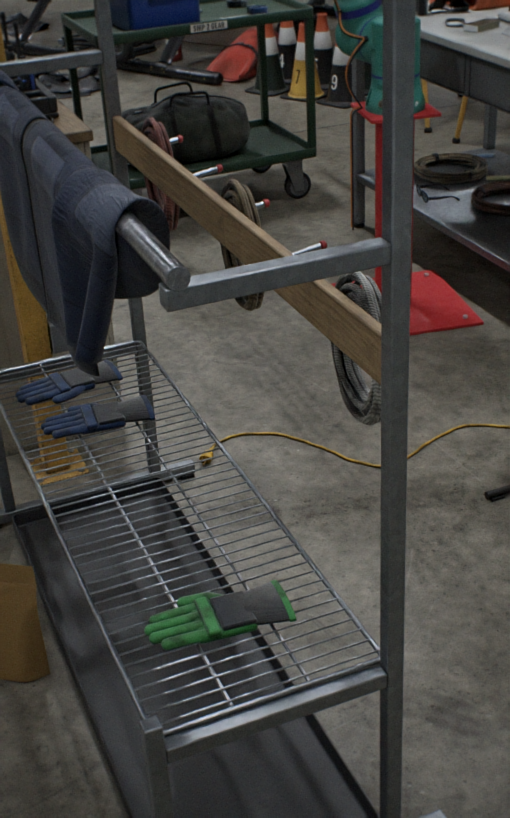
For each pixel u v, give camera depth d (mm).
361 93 4562
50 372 2871
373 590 2717
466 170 4557
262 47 5325
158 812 1754
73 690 2466
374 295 1674
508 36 3729
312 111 4978
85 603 2717
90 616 2674
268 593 1961
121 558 2867
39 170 1816
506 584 2713
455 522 2943
